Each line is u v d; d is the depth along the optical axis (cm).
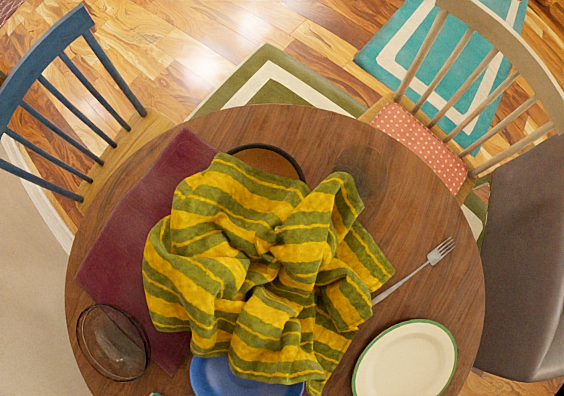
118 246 50.8
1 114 47.5
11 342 43.0
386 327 47.3
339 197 44.2
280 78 143.4
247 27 152.2
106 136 81.9
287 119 57.0
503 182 90.1
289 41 149.5
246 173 49.7
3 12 174.1
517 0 168.5
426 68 145.8
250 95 141.2
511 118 61.6
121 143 87.5
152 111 90.0
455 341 45.8
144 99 141.9
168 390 44.1
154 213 52.5
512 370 50.4
